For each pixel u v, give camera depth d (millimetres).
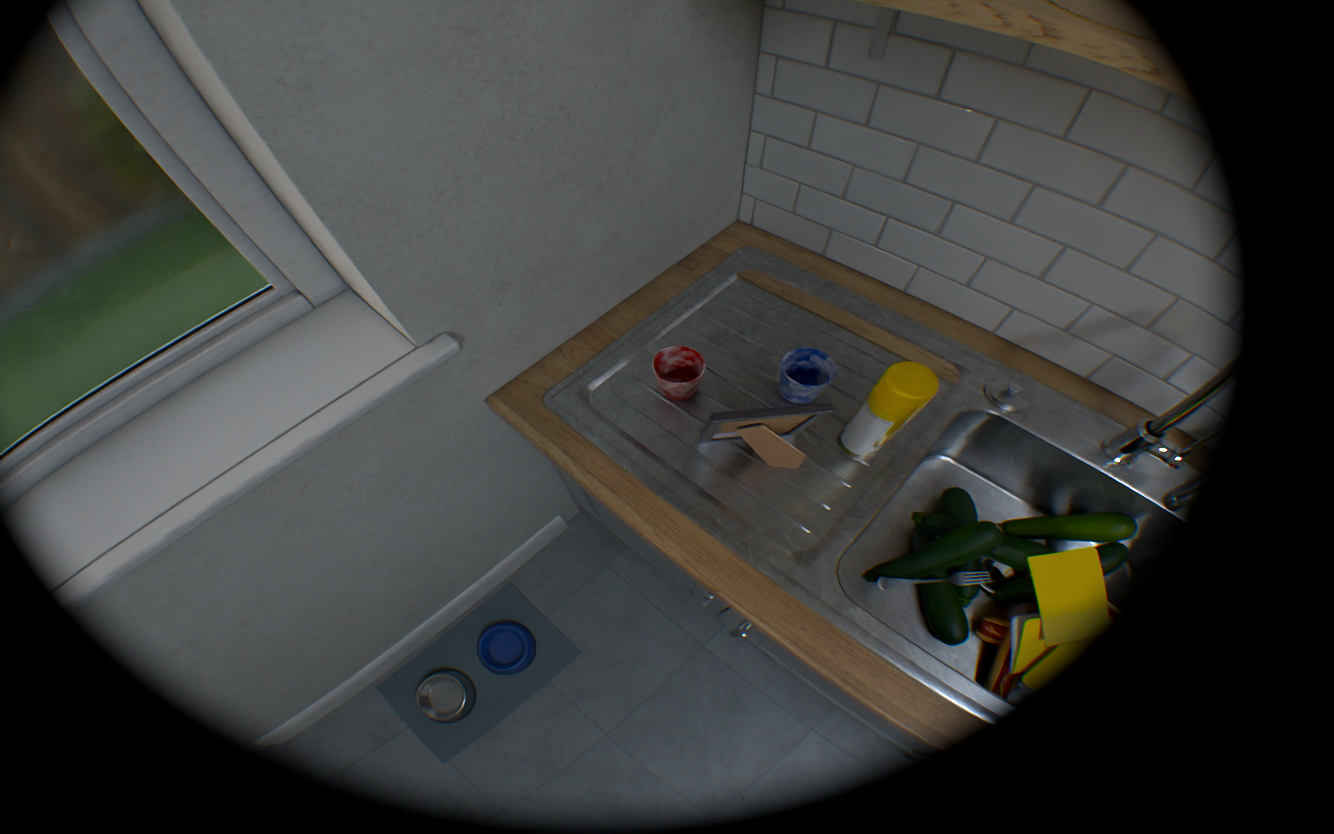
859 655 545
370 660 1204
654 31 605
